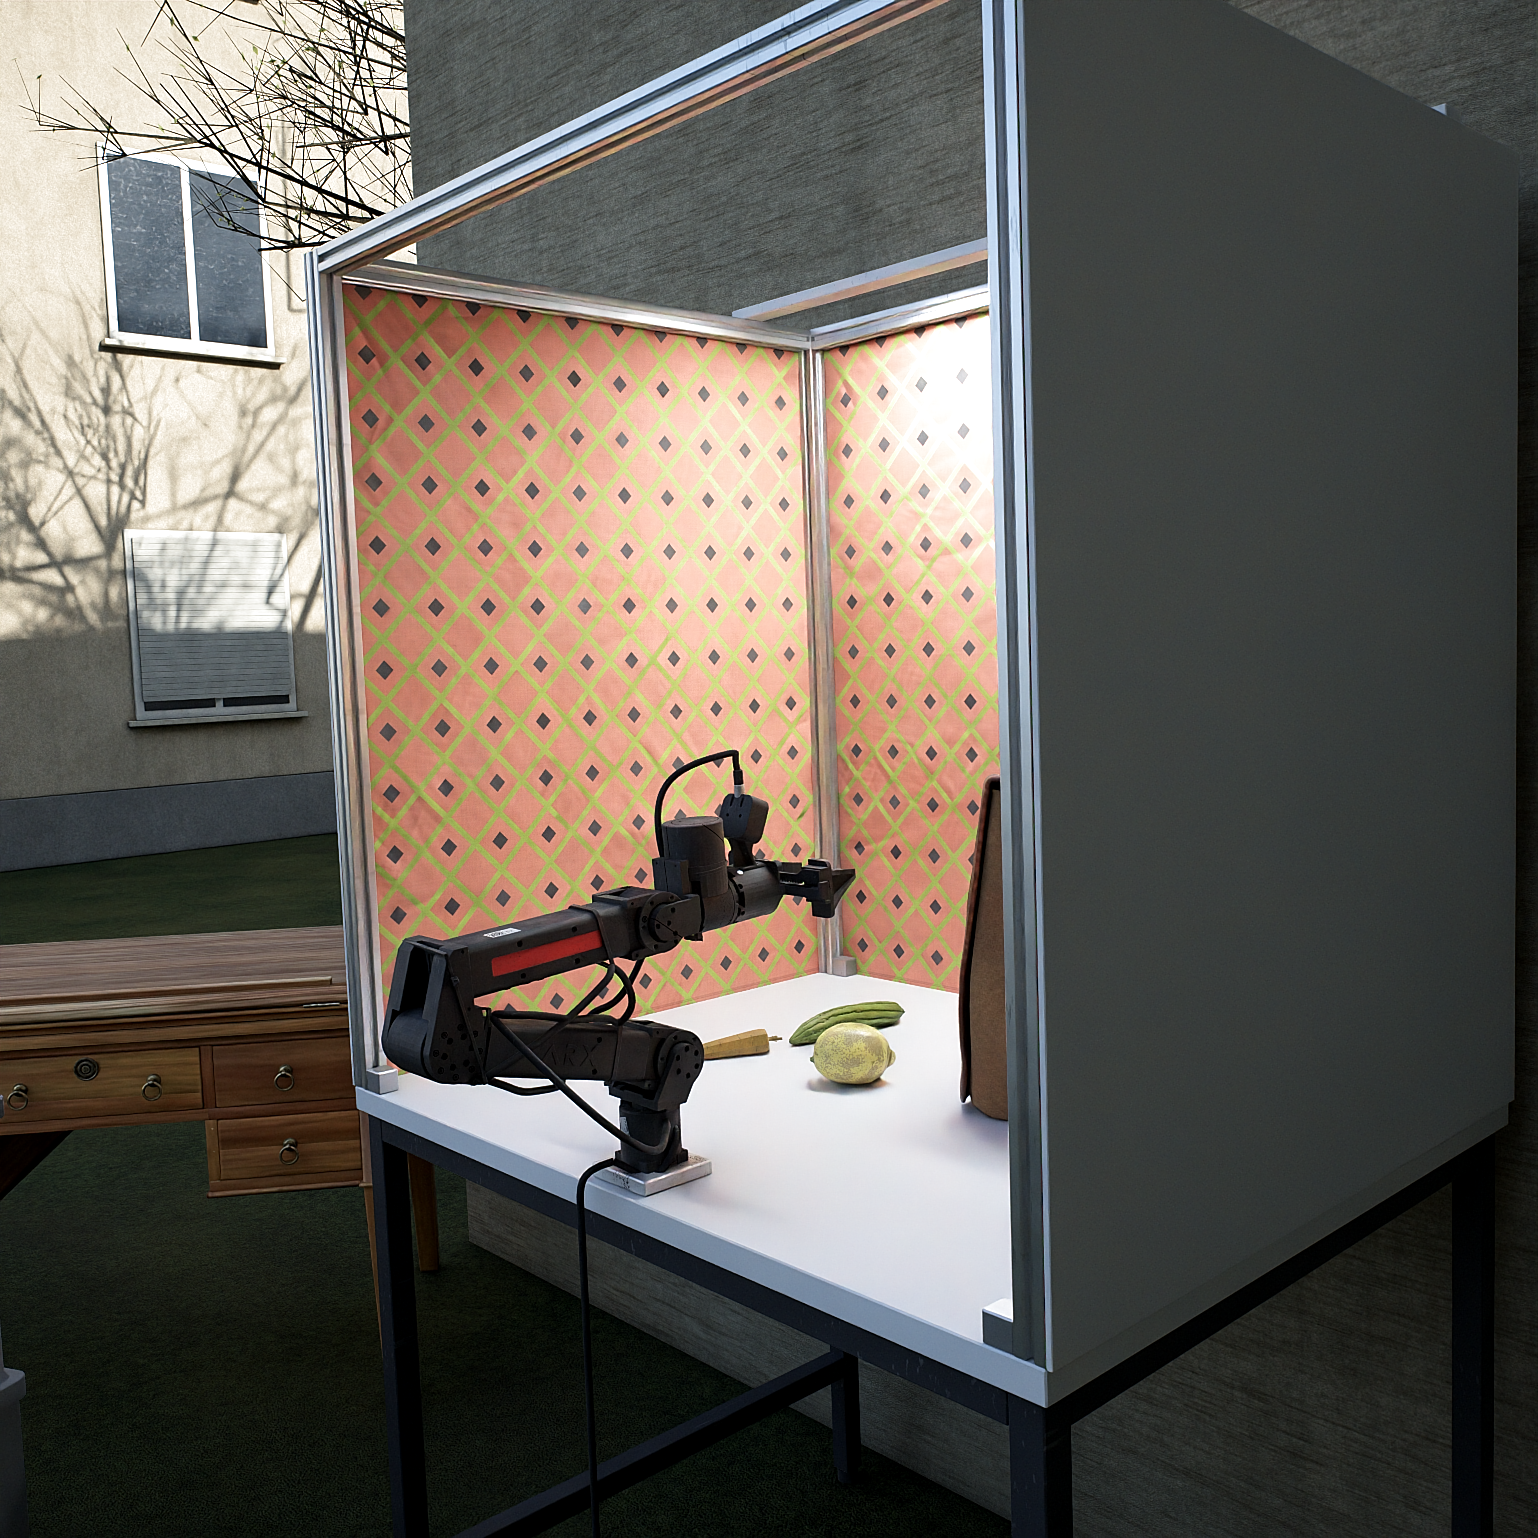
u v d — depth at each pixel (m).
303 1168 2.650
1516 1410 1.697
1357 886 1.341
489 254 3.066
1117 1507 2.129
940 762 2.182
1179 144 1.104
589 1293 3.103
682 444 2.142
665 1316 2.909
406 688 1.855
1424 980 1.445
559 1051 1.364
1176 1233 1.154
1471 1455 1.635
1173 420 1.111
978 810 2.136
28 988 2.725
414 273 1.813
